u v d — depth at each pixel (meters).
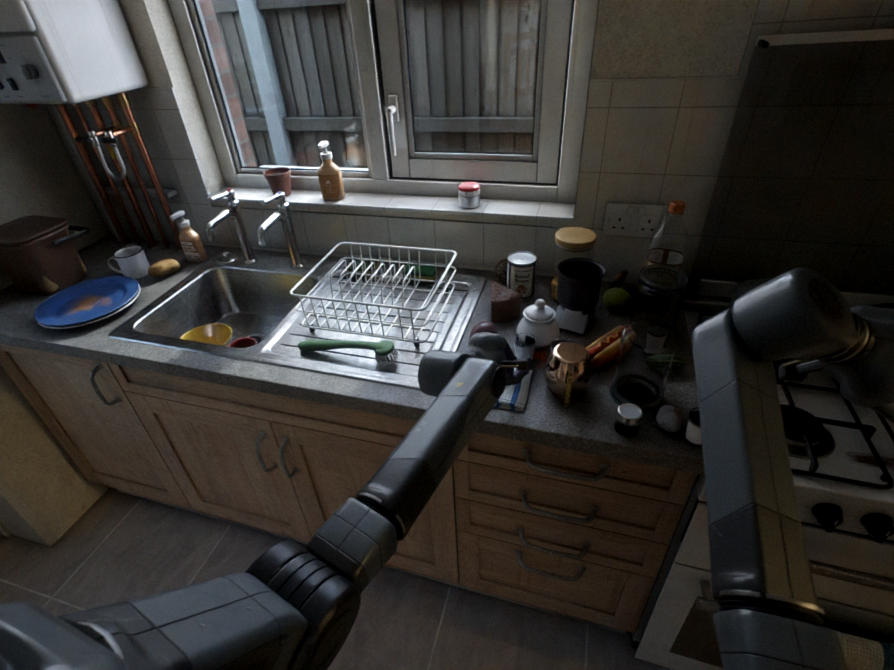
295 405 1.209
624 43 1.056
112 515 1.924
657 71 1.067
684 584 1.080
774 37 0.944
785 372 0.614
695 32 1.010
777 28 0.963
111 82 1.341
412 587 1.617
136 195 1.667
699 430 0.850
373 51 1.302
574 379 0.958
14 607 0.261
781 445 0.492
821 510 0.837
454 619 1.527
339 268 1.529
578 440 0.921
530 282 1.288
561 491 1.081
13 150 1.553
